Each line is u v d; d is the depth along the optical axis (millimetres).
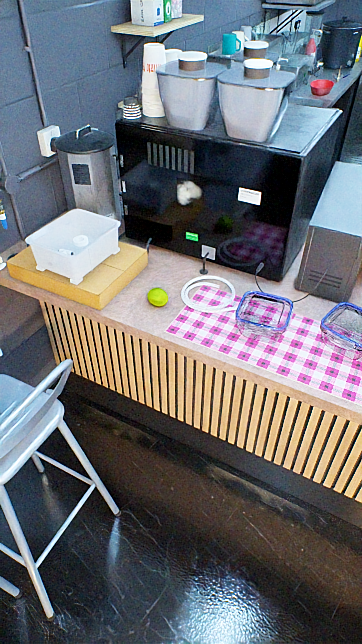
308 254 1364
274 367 1212
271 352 1255
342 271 1343
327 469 1662
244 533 1760
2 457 1177
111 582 1629
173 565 1672
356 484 1614
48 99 1610
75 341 1959
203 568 1665
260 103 1181
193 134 1323
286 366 1215
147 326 1337
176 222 1522
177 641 1499
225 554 1701
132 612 1560
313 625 1535
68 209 1706
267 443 1726
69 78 1669
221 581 1633
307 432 1572
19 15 1404
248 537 1748
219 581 1633
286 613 1560
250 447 1798
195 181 1389
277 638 1507
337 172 1342
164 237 1588
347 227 1271
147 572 1654
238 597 1595
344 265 1328
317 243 1327
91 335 1869
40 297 1482
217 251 1512
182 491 1888
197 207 1444
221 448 1927
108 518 1802
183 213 1485
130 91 2023
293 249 1491
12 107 1484
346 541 1740
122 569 1662
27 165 1617
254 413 1653
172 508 1833
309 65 3397
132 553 1703
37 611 1563
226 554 1701
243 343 1282
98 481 1605
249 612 1561
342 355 1247
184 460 1997
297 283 1446
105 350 1886
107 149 1530
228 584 1625
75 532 1761
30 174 1615
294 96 3149
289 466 1746
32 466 1974
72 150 1489
